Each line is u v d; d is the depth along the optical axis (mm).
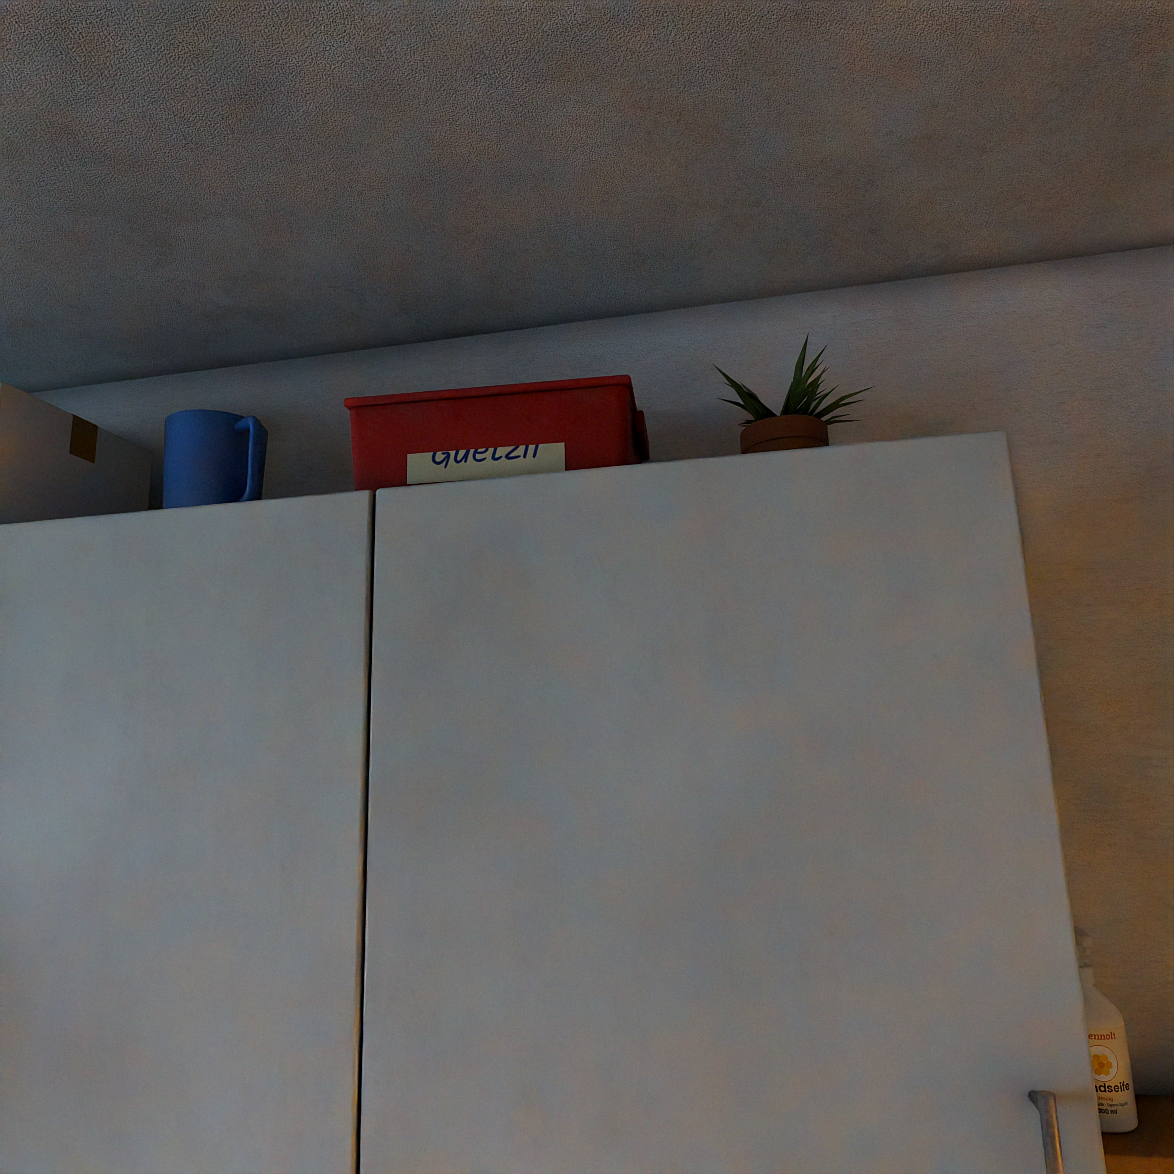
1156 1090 924
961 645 720
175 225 998
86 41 744
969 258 1108
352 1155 743
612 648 781
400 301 1174
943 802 700
